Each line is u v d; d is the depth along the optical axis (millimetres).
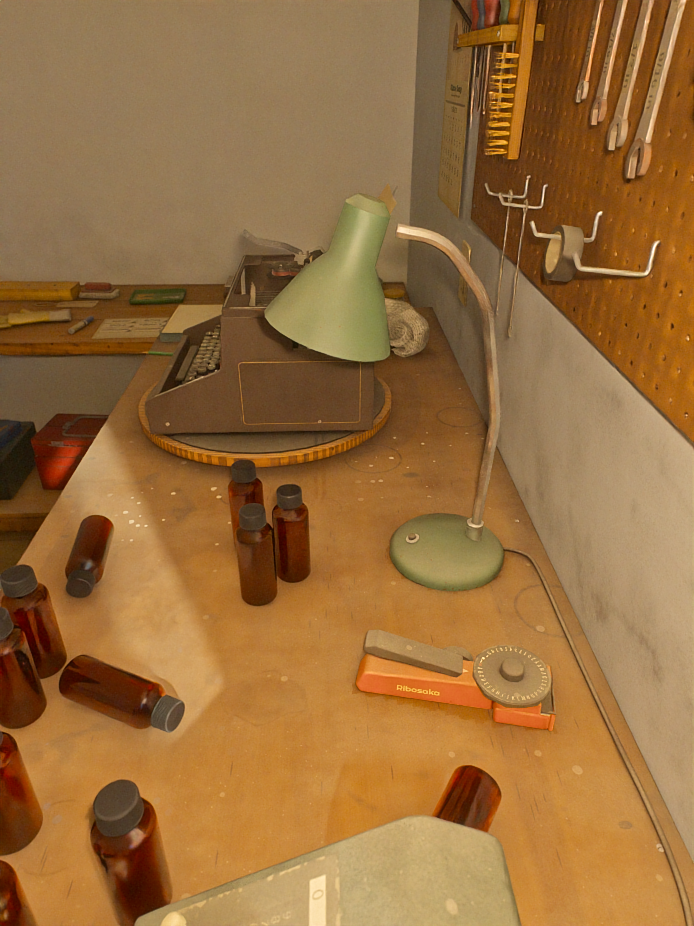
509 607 799
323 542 908
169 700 637
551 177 783
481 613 790
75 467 2274
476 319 1289
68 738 646
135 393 1328
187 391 1040
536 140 836
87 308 2120
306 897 388
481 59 995
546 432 888
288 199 2238
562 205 748
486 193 1095
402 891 364
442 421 1220
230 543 907
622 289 600
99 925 508
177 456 1111
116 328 1953
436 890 361
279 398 1051
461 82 1355
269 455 1040
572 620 780
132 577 847
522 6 730
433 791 597
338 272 664
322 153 2172
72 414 2391
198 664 723
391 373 1414
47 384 2541
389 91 2091
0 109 2082
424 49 1890
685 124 495
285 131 2136
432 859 375
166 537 919
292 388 1043
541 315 900
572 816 578
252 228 2280
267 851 553
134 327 1961
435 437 1167
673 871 537
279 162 2180
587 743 639
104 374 2528
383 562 871
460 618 782
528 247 874
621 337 604
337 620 780
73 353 1877
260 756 627
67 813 582
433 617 784
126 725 658
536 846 556
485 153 1098
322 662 725
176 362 1218
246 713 668
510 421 1062
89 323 1996
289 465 1086
